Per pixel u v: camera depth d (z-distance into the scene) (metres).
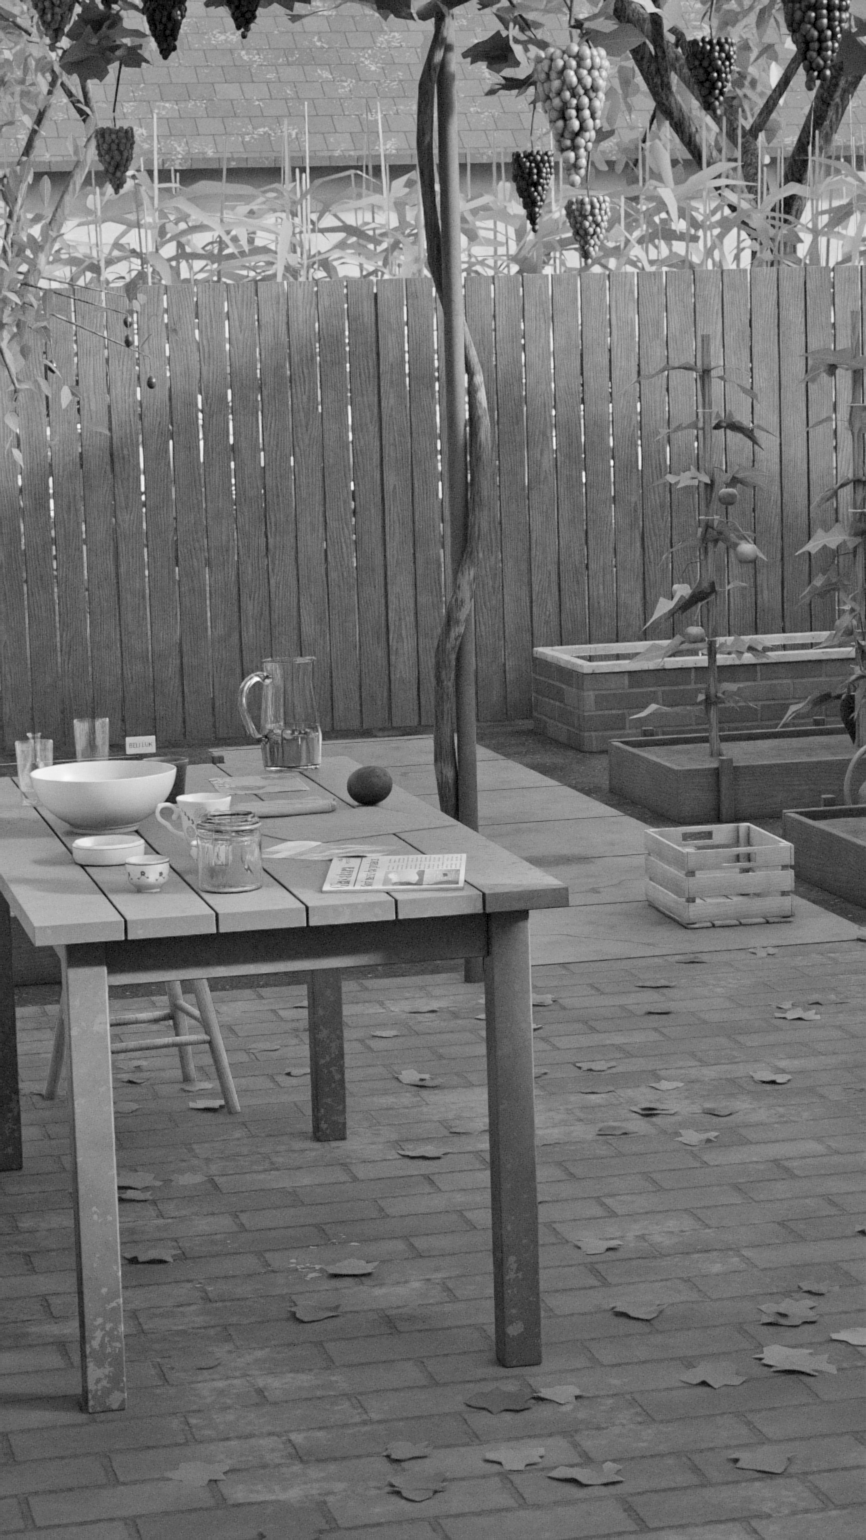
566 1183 5.807
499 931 4.686
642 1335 4.913
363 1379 4.749
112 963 4.576
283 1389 4.715
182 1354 4.885
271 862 4.948
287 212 13.407
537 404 12.375
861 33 4.945
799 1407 4.563
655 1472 4.322
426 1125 6.269
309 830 5.248
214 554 12.154
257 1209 5.700
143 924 4.508
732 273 12.492
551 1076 6.648
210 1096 6.570
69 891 4.745
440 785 7.595
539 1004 7.345
